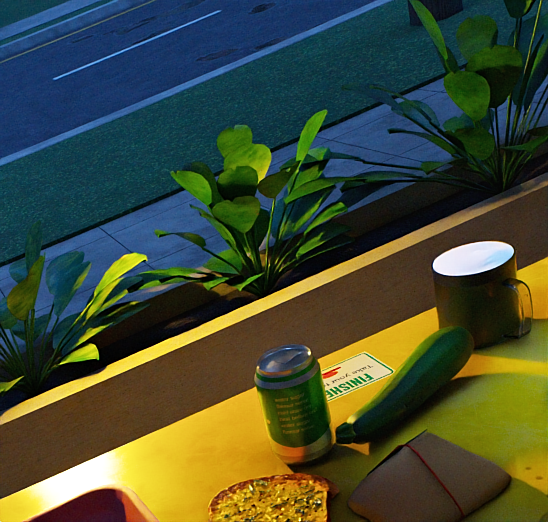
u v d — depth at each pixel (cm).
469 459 80.6
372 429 91.1
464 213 197.4
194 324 210.9
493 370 97.4
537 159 226.5
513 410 90.5
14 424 184.7
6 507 105.6
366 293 194.8
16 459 188.3
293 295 190.8
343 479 89.7
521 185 199.9
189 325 211.4
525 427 87.6
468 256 99.7
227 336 189.7
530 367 95.8
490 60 191.4
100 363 209.5
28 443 187.5
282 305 190.3
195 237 191.2
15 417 184.3
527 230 199.4
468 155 210.5
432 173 223.2
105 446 193.0
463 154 219.7
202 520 91.3
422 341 97.3
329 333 196.6
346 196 206.5
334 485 87.5
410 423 94.1
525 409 90.0
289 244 219.6
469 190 224.3
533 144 184.6
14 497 106.9
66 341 199.2
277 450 93.4
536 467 82.3
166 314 218.3
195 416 109.4
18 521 102.2
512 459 84.3
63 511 97.3
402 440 92.0
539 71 200.7
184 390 192.5
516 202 195.5
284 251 220.0
